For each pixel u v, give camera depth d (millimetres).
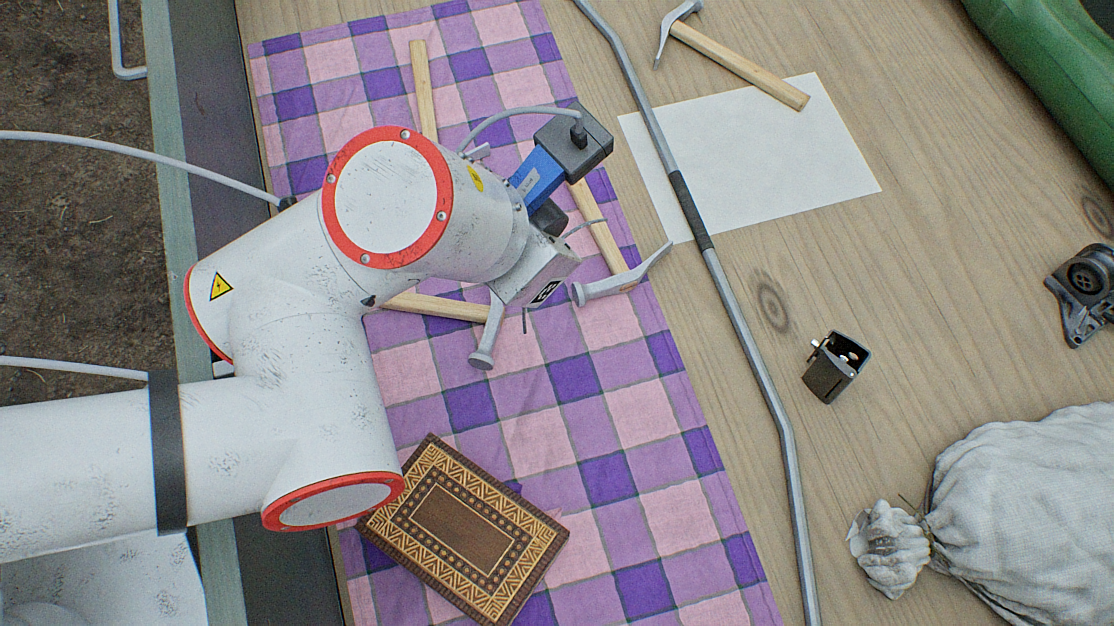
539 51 1139
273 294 463
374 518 800
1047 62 1061
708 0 1192
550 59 1133
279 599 611
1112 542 766
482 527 799
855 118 1104
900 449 903
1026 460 813
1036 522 770
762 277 993
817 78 1132
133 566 840
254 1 1169
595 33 1158
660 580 835
